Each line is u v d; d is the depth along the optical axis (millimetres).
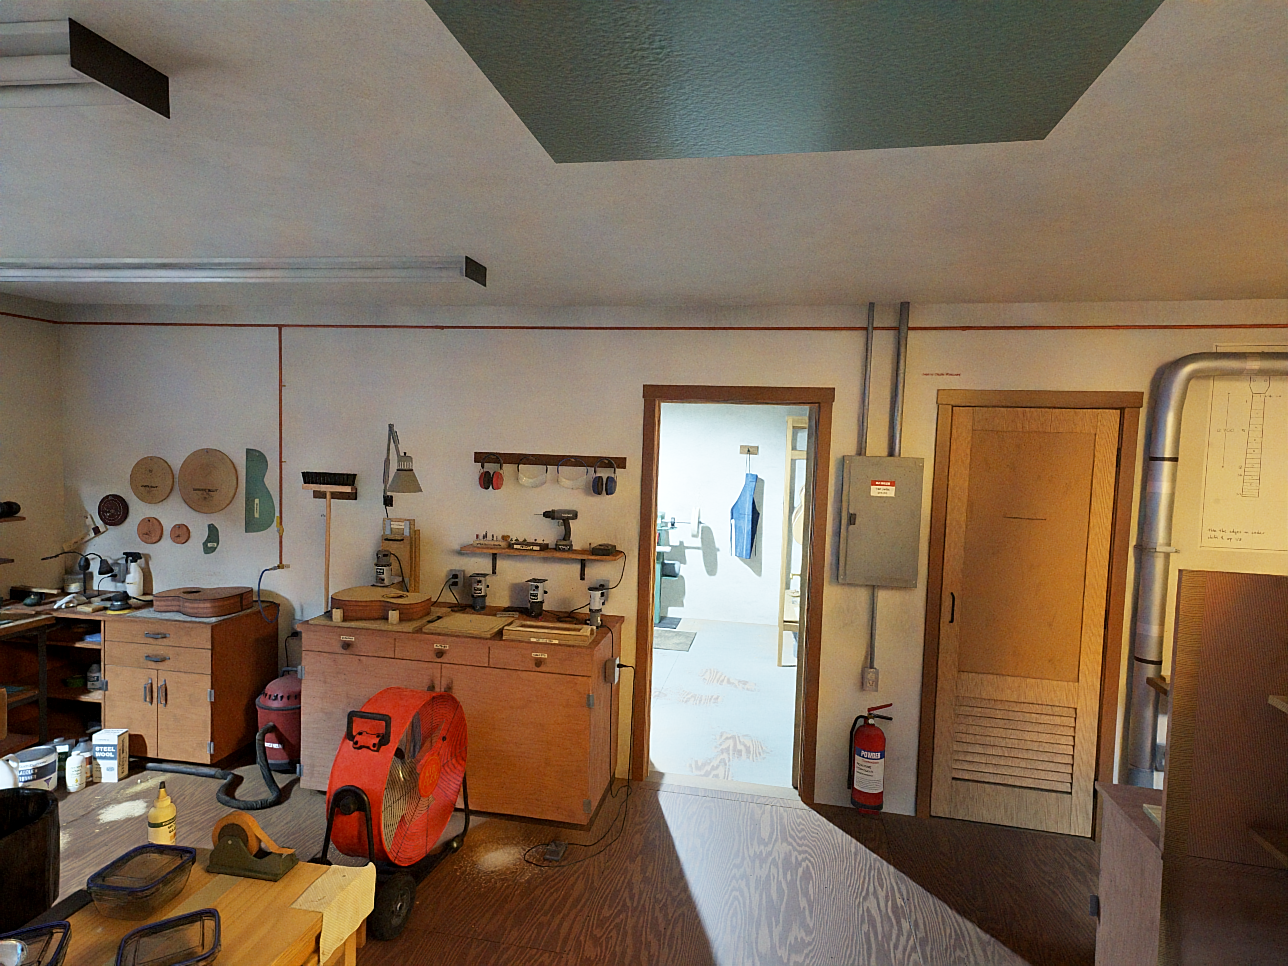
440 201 2125
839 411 3514
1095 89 1370
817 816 3519
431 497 3952
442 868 3011
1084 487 3345
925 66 532
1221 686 1652
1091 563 3348
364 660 3399
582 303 3658
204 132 1703
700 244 2488
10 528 4117
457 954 2529
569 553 3654
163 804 1703
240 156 1841
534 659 3237
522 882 2932
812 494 3606
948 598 3475
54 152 1882
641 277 3024
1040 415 3350
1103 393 3276
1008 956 2623
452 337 3872
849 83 559
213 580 4242
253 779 3727
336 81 1424
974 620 3470
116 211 2377
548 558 3844
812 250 2524
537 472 3827
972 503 3440
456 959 2506
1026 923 2806
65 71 1304
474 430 3881
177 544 4273
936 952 2624
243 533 4186
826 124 630
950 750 3516
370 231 2475
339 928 1588
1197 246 2379
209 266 3041
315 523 4095
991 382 3377
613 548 3678
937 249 2472
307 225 2435
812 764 3627
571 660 3204
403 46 1285
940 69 536
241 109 1570
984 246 2423
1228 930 1680
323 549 4096
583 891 2886
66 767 3580
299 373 4057
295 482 4104
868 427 3493
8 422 4083
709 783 3809
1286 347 3151
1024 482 3391
